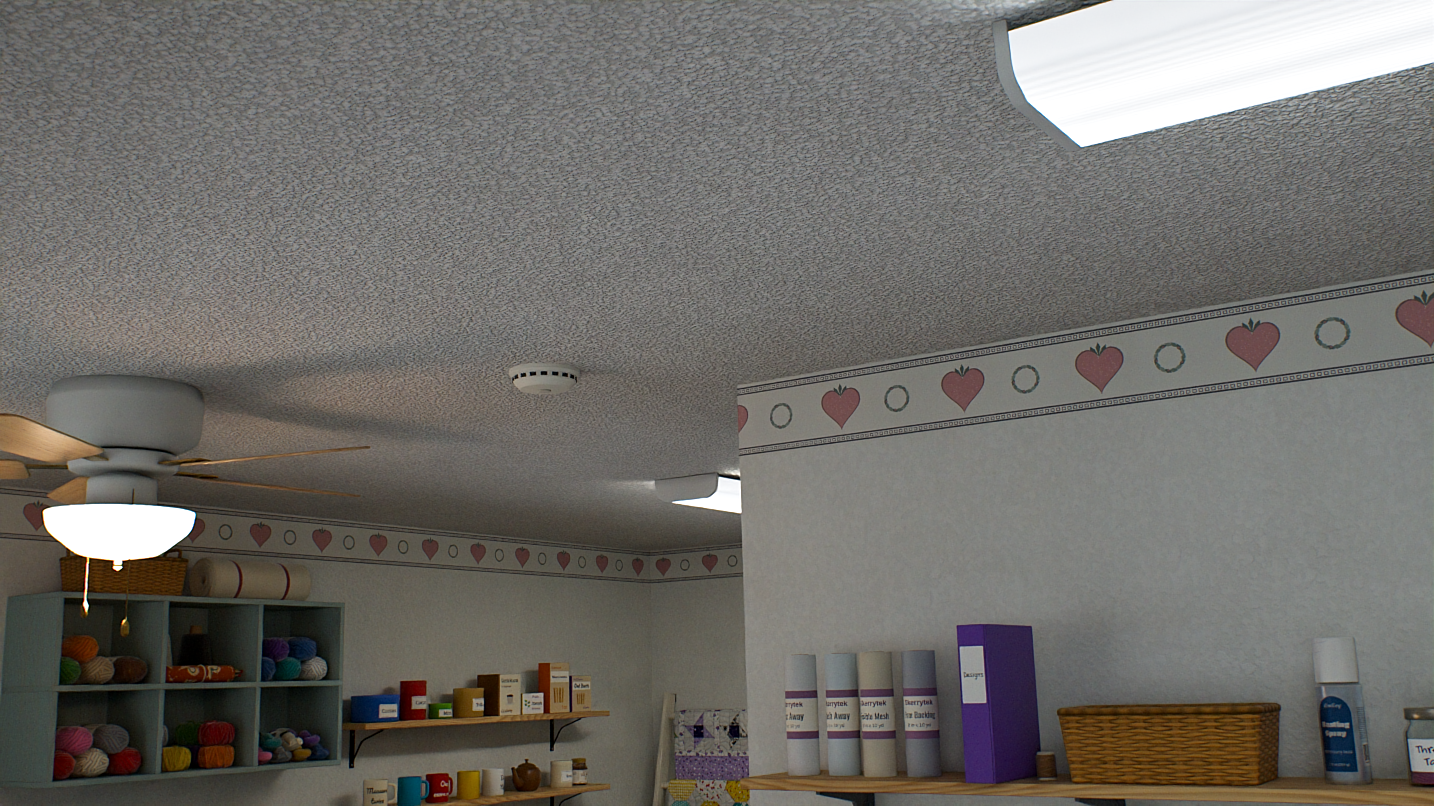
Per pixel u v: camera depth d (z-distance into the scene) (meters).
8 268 1.891
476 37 1.256
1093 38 1.202
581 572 5.779
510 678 5.131
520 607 5.446
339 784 4.607
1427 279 2.079
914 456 2.520
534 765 5.200
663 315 2.224
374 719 4.564
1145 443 2.284
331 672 4.378
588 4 1.200
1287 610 2.122
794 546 2.634
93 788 3.900
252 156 1.520
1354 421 2.108
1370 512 2.077
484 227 1.775
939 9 1.227
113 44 1.250
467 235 1.805
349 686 4.696
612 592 5.933
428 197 1.661
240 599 4.091
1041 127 1.320
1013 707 2.197
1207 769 1.972
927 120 1.471
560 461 3.647
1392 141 1.566
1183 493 2.237
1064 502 2.347
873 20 1.244
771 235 1.838
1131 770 2.029
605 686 5.810
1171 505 2.245
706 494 3.915
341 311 2.150
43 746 3.570
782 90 1.386
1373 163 1.633
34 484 3.796
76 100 1.365
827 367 2.628
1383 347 2.100
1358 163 1.632
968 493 2.449
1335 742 1.934
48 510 2.512
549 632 5.567
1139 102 1.272
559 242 1.843
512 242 1.838
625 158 1.555
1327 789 1.860
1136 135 1.528
